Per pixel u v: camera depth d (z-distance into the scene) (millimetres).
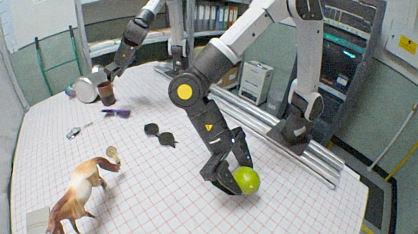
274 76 2091
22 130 482
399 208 791
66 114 592
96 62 1403
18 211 236
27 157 383
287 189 391
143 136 523
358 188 371
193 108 264
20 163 356
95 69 761
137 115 609
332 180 371
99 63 1431
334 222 302
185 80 250
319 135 1450
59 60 1113
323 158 440
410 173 867
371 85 1162
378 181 1231
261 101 2219
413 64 655
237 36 231
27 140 444
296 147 451
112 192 358
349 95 995
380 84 1074
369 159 1384
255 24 223
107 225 291
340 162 415
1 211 185
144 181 395
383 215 902
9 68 436
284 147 470
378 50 965
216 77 260
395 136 1029
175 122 588
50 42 965
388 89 1014
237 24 240
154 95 731
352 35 1108
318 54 287
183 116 617
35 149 418
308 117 384
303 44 291
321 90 1276
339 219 306
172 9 587
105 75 716
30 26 745
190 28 1465
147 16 427
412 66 707
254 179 304
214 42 240
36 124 524
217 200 368
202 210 347
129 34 411
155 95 731
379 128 1212
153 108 650
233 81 2512
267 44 1955
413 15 470
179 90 256
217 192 385
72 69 1253
